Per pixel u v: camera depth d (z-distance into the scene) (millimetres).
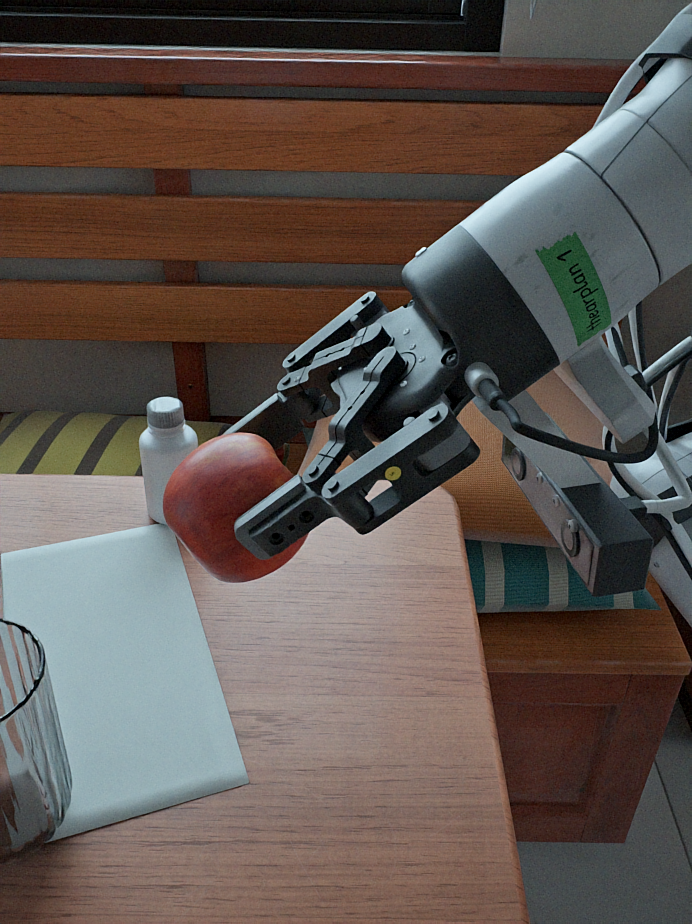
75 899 377
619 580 383
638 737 1004
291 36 1035
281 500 352
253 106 1014
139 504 612
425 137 1033
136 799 417
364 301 422
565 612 976
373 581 550
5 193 1080
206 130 1030
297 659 494
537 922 1111
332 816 412
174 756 437
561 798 1080
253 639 506
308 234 1103
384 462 320
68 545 572
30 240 1109
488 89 995
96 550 568
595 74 985
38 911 372
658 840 1209
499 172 1057
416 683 481
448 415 316
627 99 1024
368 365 361
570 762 1036
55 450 1038
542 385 991
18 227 1099
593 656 921
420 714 463
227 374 1278
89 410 1315
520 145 1038
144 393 1297
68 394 1299
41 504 610
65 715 456
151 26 1030
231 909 374
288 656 496
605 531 381
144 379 1283
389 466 322
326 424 968
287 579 550
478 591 917
